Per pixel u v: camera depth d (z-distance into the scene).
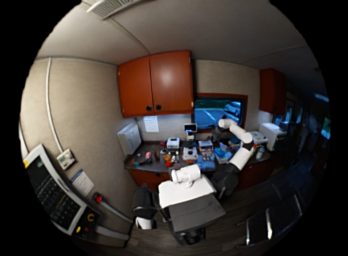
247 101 1.117
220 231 0.570
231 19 0.181
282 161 1.238
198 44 0.588
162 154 1.242
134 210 0.227
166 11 0.192
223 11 0.139
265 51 0.342
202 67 1.041
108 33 0.239
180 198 0.302
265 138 0.907
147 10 0.163
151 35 0.416
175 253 0.314
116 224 0.469
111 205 0.571
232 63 0.947
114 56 0.573
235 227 0.537
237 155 0.422
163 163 1.067
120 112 1.019
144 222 0.268
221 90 1.127
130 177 1.094
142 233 0.618
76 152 0.389
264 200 0.715
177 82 0.855
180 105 0.939
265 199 0.719
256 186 1.097
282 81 0.590
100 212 0.384
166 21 0.281
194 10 0.181
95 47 0.304
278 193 0.620
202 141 1.319
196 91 1.176
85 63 0.382
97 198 0.420
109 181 0.687
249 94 1.076
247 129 1.286
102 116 0.718
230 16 0.159
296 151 0.727
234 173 0.337
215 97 1.167
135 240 0.460
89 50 0.292
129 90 0.921
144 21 0.249
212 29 0.336
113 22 0.166
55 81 0.154
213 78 1.081
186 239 0.446
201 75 1.086
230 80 1.053
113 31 0.243
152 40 0.488
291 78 0.469
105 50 0.410
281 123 0.982
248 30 0.212
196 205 0.259
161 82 0.867
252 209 0.697
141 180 1.118
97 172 0.565
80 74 0.373
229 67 0.982
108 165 0.736
